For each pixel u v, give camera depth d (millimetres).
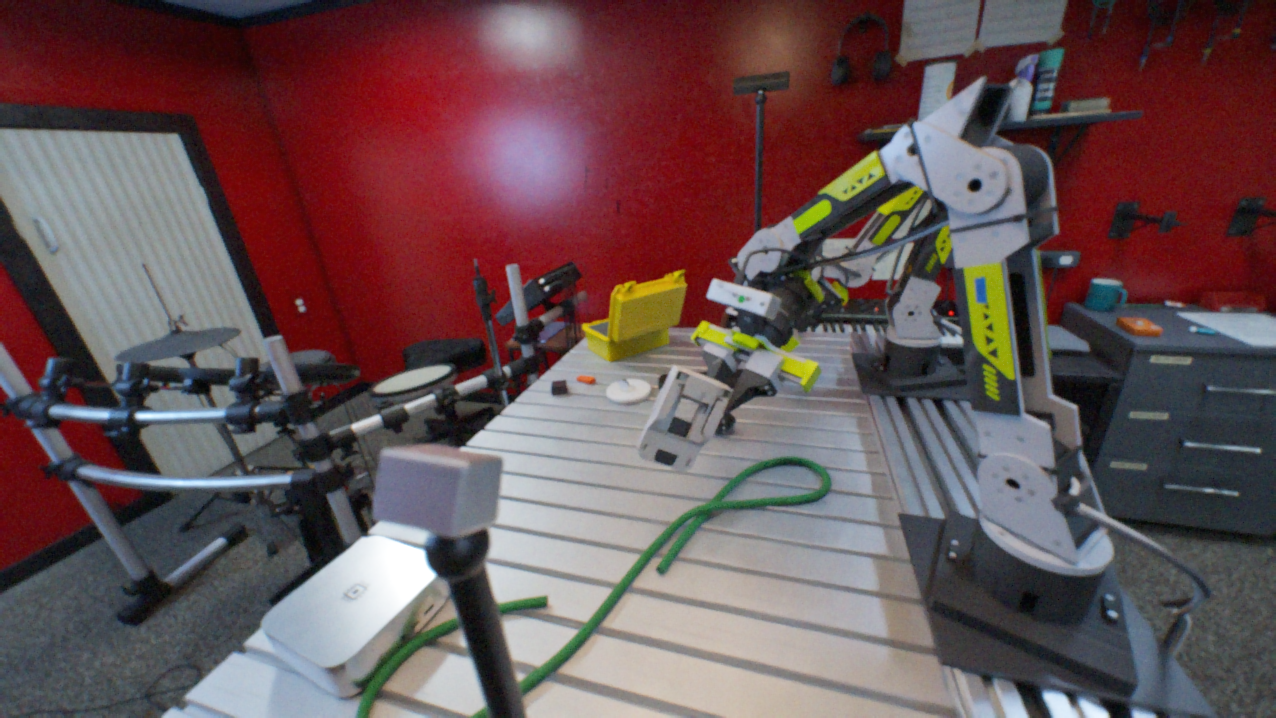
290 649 448
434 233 2357
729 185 1857
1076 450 398
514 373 1488
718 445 796
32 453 1669
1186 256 1530
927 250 780
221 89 2160
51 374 1189
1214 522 1443
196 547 1761
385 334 2732
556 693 437
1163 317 1481
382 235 2457
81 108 1732
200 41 2076
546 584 553
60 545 1740
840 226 552
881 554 562
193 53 2054
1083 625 402
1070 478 394
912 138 401
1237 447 1314
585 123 1927
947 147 381
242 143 2252
